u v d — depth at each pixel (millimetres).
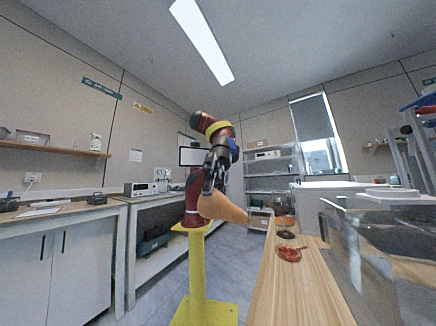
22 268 451
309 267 299
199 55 1426
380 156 1417
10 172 690
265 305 212
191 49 1346
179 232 1700
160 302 813
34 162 798
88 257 668
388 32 1078
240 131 2713
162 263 1074
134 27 1065
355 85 1649
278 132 2236
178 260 1312
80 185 1035
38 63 834
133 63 1451
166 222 1826
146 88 1804
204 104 2451
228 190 2604
